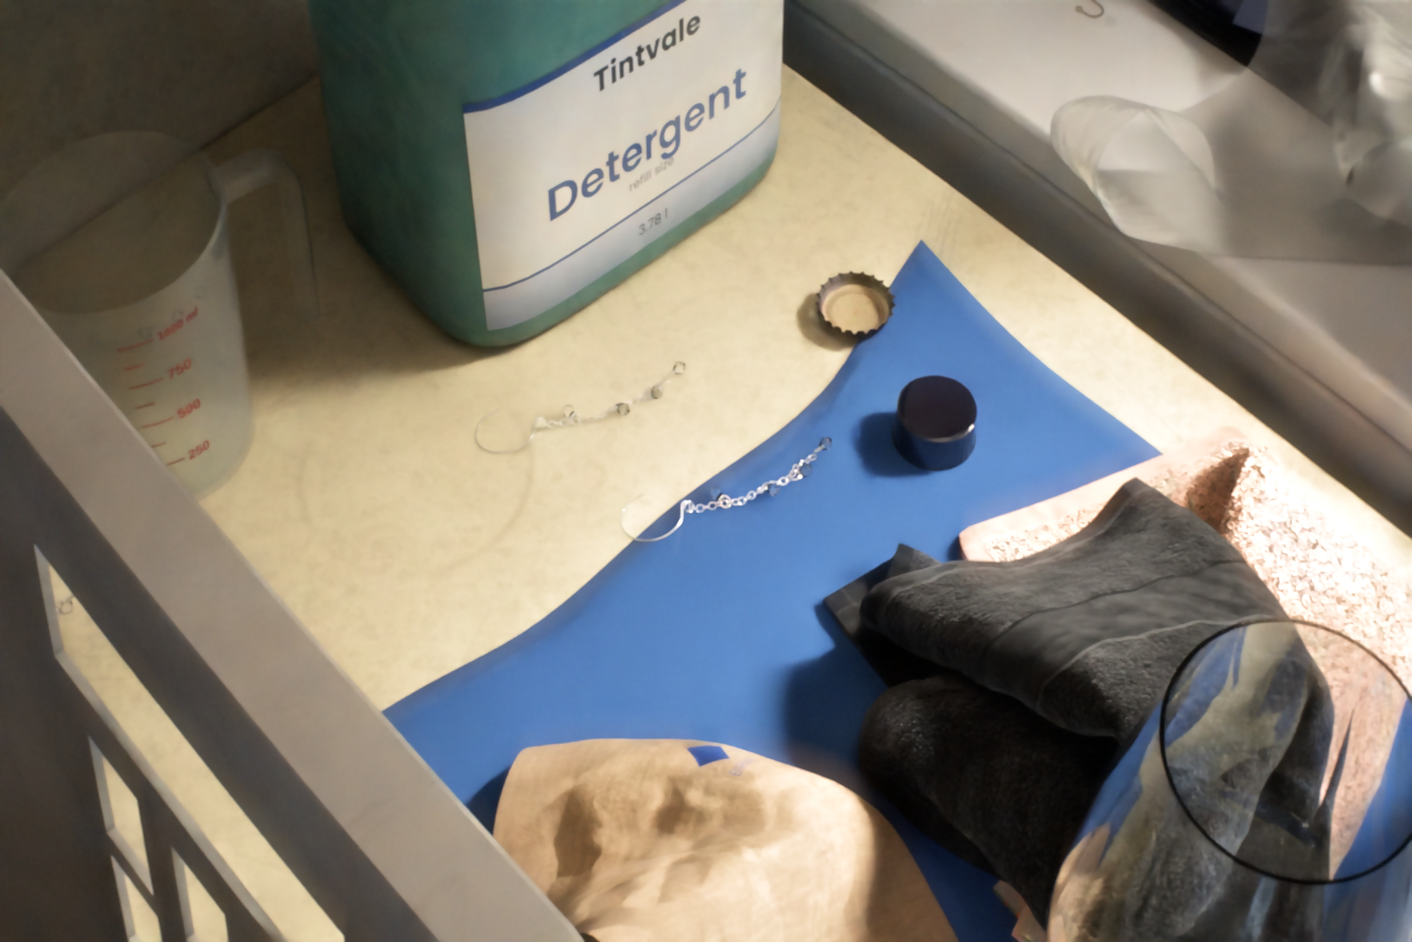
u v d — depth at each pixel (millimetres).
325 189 806
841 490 707
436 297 738
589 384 741
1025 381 738
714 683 659
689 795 590
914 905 604
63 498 364
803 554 691
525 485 712
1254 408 774
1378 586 634
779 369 744
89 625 676
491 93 661
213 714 345
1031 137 799
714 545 693
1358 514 700
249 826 628
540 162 693
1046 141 794
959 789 594
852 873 589
